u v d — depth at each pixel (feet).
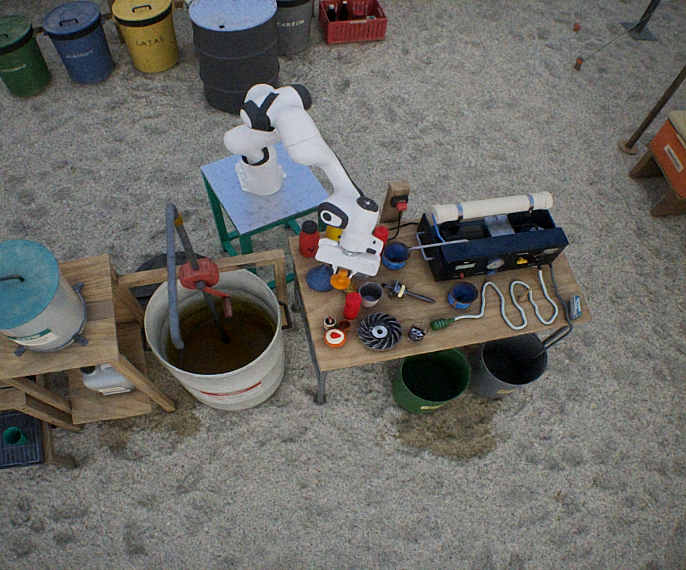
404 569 7.979
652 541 8.161
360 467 8.618
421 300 7.097
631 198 10.953
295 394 9.066
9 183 10.585
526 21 13.207
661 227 10.693
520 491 8.511
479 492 8.496
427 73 12.142
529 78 12.263
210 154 10.966
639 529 8.249
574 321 7.052
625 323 9.775
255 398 8.458
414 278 7.220
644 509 8.389
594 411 9.082
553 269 7.354
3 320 4.917
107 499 8.238
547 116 11.773
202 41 9.685
